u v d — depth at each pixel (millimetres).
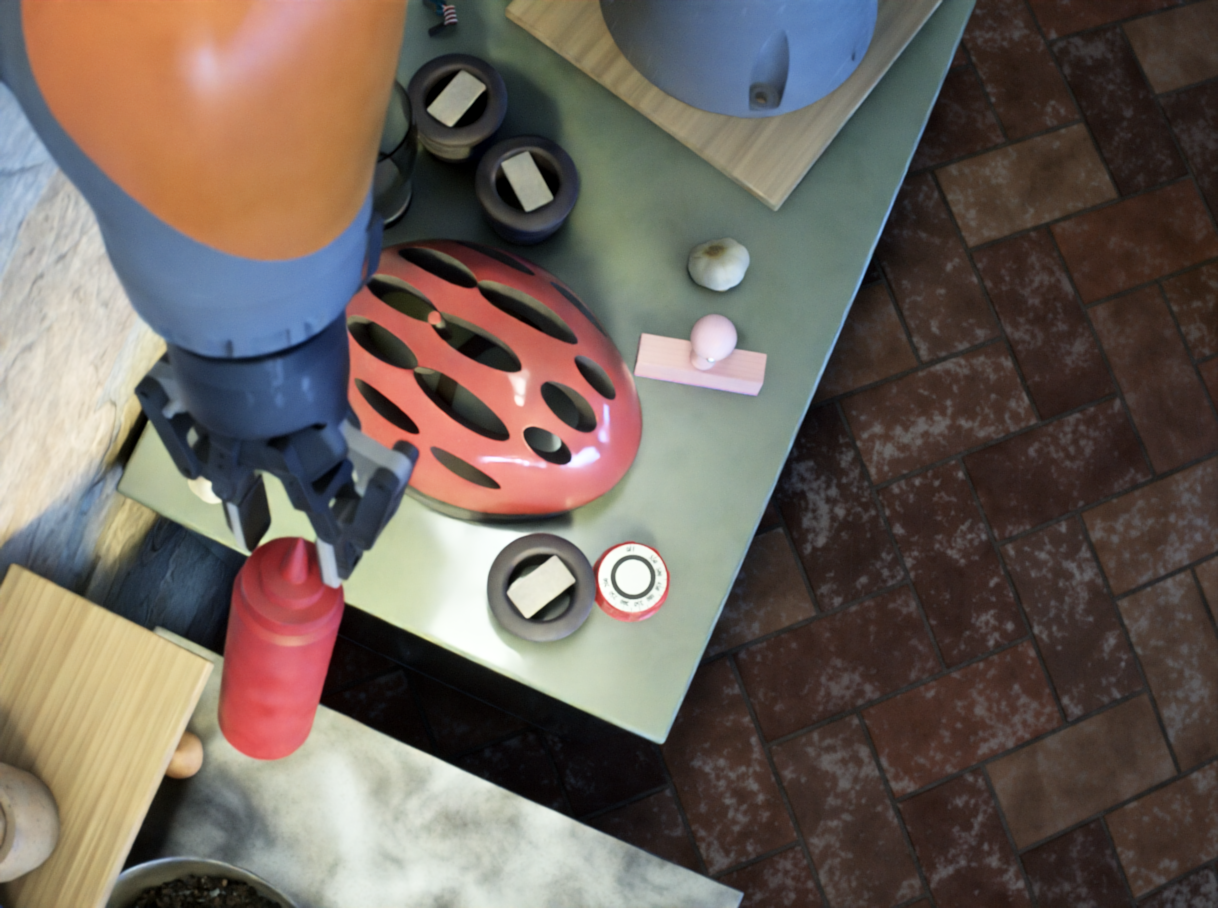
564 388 1141
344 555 724
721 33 1222
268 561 744
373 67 512
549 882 1250
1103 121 2418
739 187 1311
